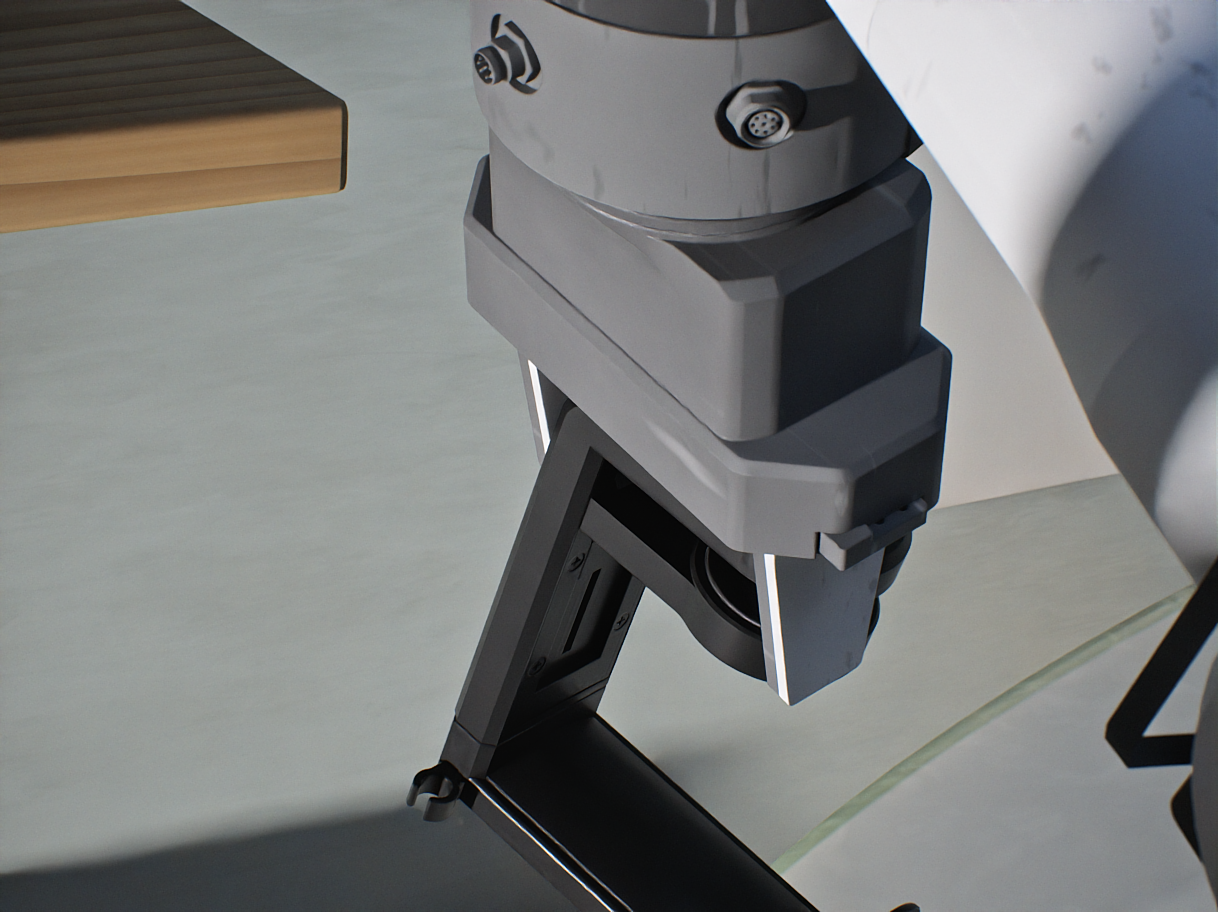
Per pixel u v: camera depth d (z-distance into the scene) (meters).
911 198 0.586
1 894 1.047
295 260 1.015
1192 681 1.020
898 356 0.608
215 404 1.020
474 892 1.153
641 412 0.614
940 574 1.216
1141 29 0.424
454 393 1.067
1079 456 1.228
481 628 1.110
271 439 1.036
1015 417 1.203
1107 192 0.424
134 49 0.711
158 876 1.077
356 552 1.070
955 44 0.440
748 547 0.607
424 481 1.074
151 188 0.666
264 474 1.039
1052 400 1.210
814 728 1.211
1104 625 1.274
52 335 0.980
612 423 0.627
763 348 0.580
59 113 0.662
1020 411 1.203
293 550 1.056
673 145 0.546
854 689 1.215
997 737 0.992
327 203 1.014
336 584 1.071
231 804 1.082
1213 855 0.386
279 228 1.008
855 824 0.948
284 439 1.038
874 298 0.591
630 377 0.611
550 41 0.542
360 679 1.091
